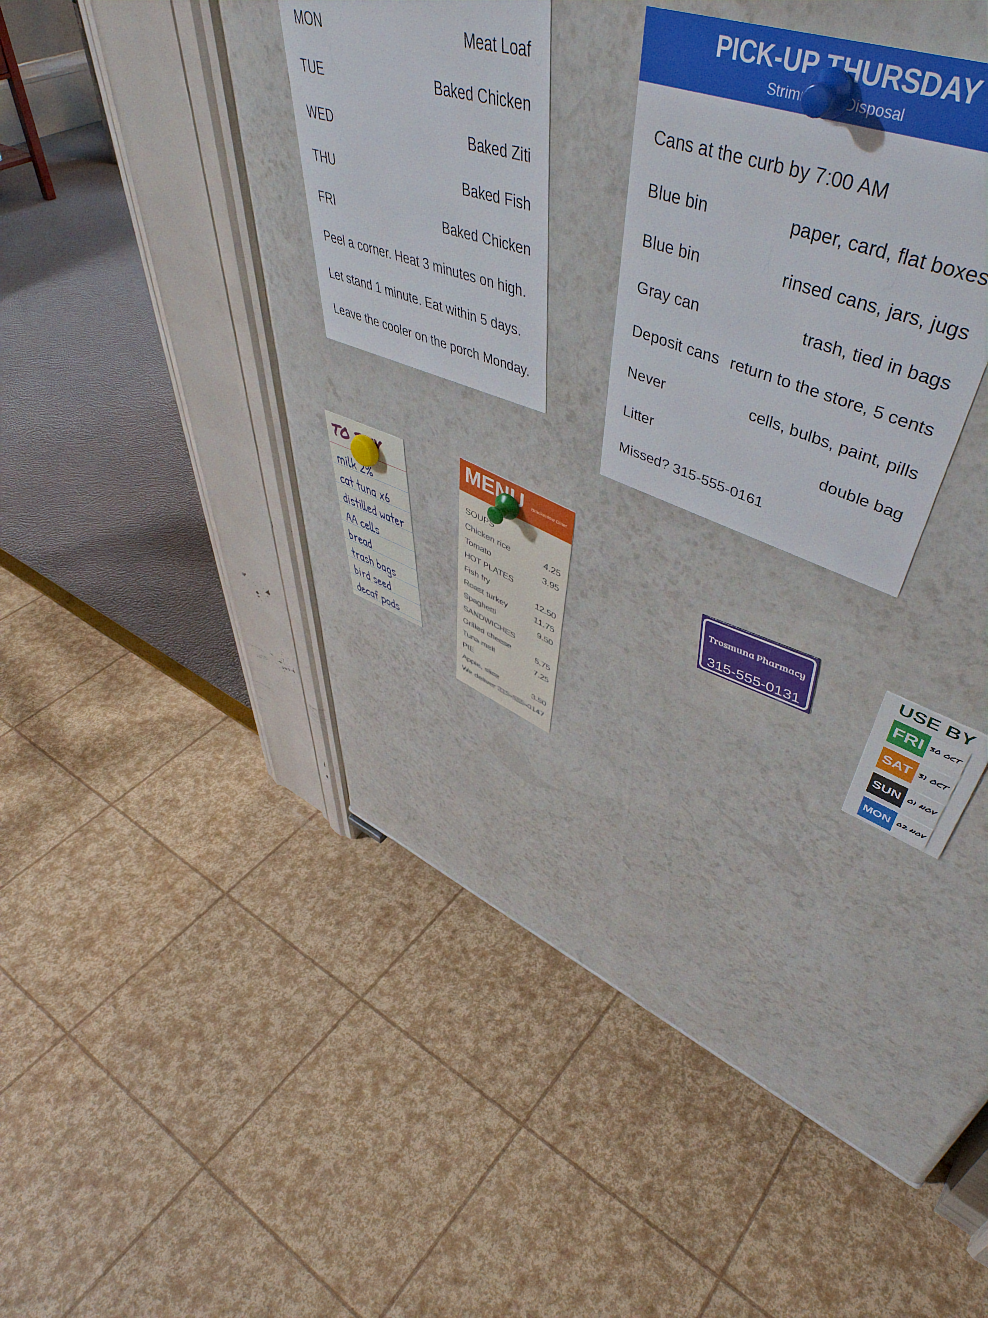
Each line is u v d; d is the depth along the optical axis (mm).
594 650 808
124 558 1880
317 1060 1174
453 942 1286
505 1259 1021
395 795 1181
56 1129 1117
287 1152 1098
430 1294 999
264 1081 1156
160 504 2009
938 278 490
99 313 2660
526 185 606
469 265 667
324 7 625
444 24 580
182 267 927
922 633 608
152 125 843
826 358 548
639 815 896
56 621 1749
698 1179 1076
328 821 1429
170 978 1251
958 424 523
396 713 1069
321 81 659
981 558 557
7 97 3640
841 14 454
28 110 3115
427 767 1093
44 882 1356
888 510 576
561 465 717
